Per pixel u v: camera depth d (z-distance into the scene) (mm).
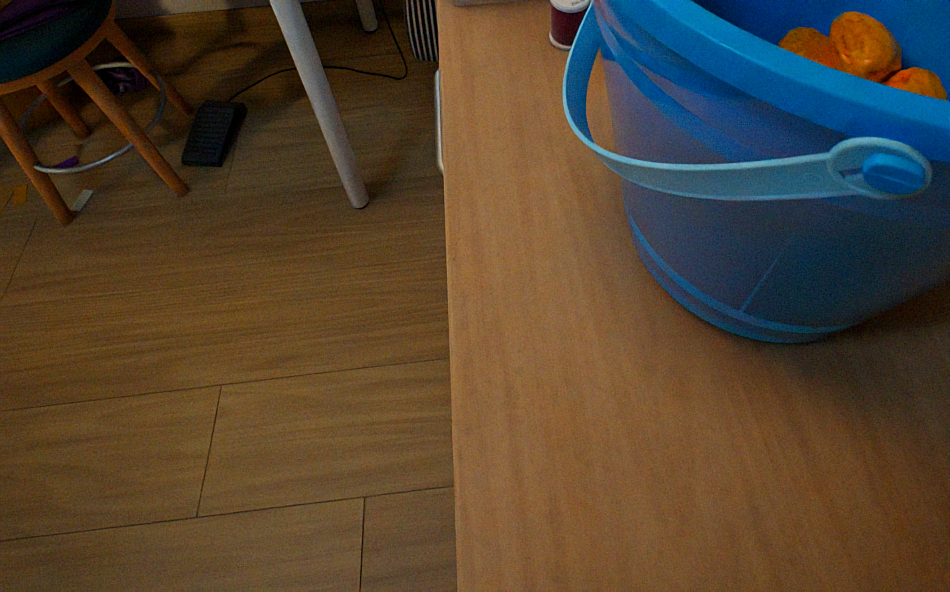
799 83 155
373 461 1102
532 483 316
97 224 1428
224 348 1238
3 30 1114
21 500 1094
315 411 1157
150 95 1668
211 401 1178
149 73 1468
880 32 342
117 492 1094
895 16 356
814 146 182
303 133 1563
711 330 359
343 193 1447
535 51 504
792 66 157
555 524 305
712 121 204
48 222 1438
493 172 433
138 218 1433
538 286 380
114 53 1775
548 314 369
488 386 345
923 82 325
